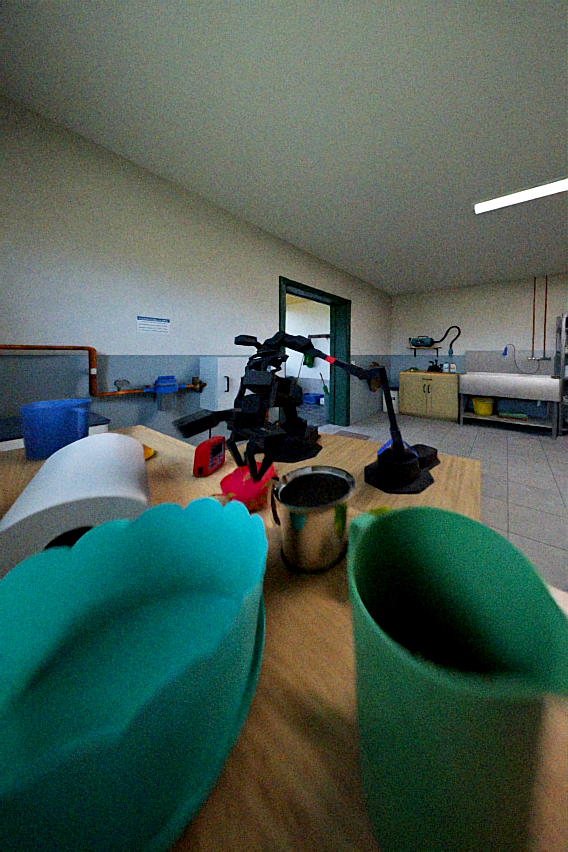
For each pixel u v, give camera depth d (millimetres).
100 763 105
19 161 1002
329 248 2356
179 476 507
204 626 228
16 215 999
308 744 160
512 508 1473
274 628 228
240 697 172
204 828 132
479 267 2843
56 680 189
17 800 93
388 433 2847
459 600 196
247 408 385
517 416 2947
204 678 136
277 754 156
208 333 1652
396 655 108
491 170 1345
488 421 3386
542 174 1372
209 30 768
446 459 875
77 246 1142
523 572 158
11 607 179
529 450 2368
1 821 92
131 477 339
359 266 2836
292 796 142
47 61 853
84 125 1093
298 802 140
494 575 178
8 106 977
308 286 2438
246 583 242
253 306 1939
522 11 721
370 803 132
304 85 924
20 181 1005
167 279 1446
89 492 277
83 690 183
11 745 157
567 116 1038
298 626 230
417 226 1940
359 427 3072
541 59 838
